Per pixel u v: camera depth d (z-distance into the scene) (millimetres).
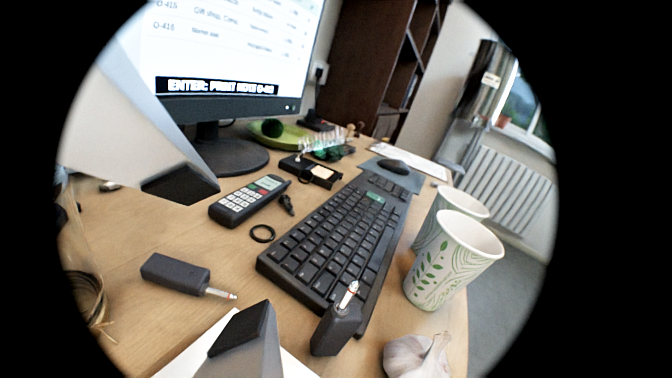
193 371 138
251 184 368
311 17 492
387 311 245
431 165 870
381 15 876
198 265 237
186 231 274
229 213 291
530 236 1971
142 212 281
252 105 476
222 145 483
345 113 1120
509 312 1258
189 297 204
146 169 54
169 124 52
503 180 1889
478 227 246
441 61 1908
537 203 1771
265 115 528
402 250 350
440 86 1993
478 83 1430
